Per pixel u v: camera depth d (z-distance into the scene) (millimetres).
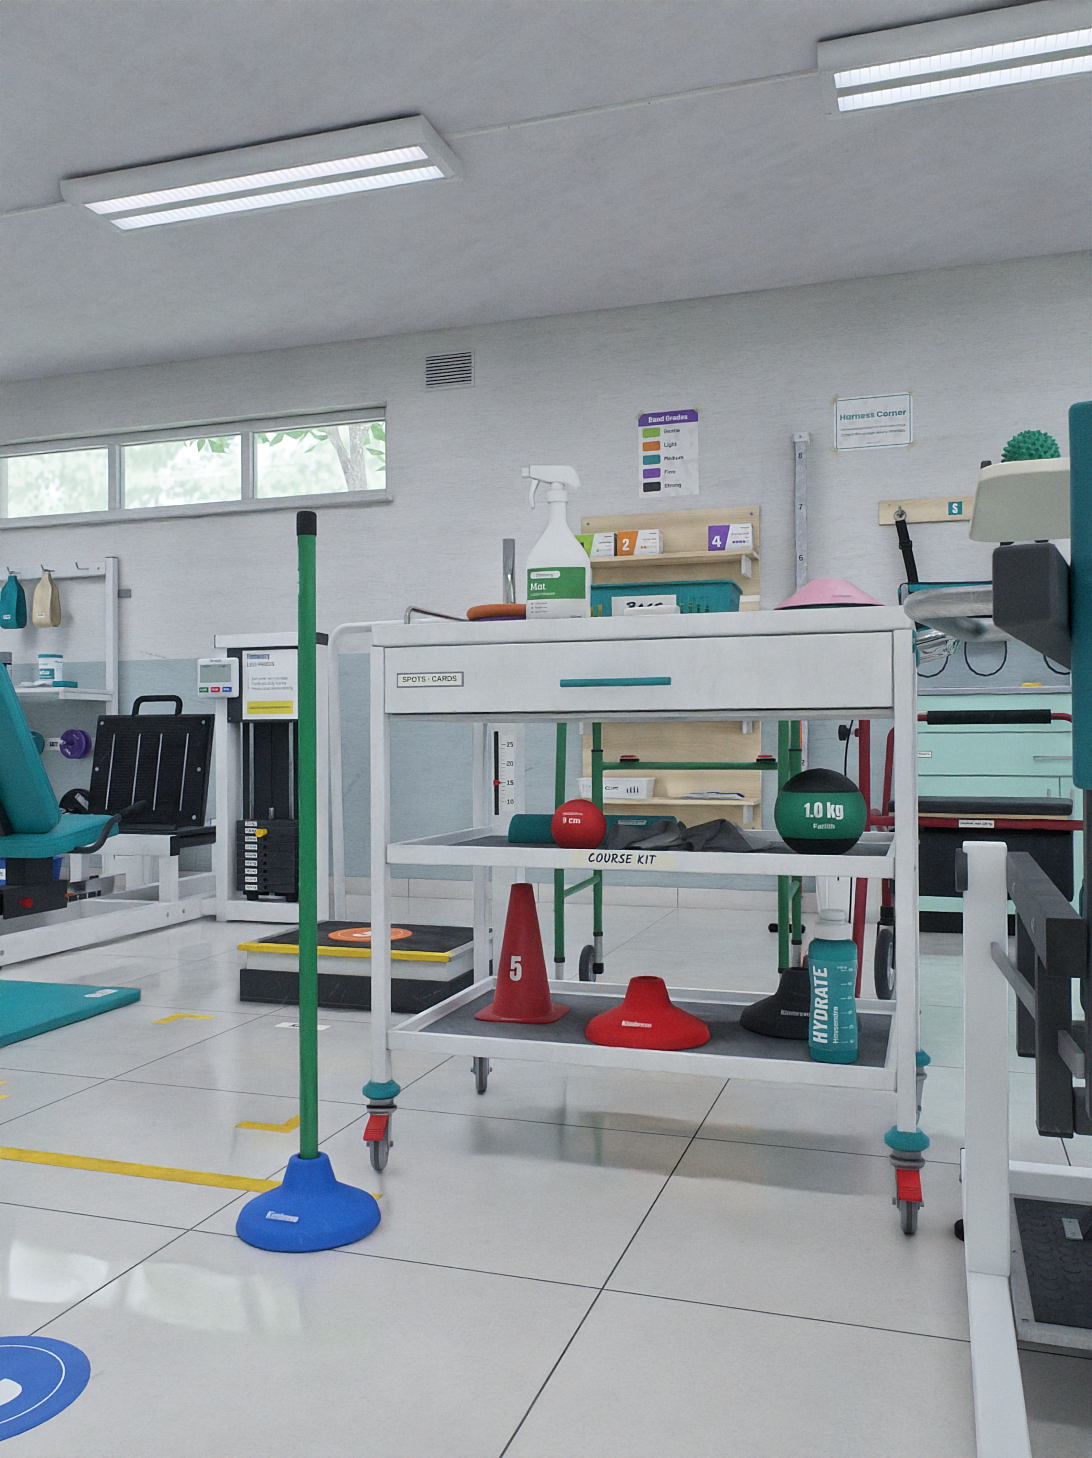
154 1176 1896
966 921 1312
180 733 4677
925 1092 2328
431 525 5272
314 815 1707
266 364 5537
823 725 4739
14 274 4629
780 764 2757
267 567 5529
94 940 4048
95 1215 1743
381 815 1942
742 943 4039
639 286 4785
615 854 1818
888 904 3154
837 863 1718
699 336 4903
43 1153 2005
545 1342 1368
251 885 4552
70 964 3719
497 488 5176
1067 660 621
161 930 4383
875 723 4677
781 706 1743
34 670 5939
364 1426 1203
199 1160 1970
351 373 5400
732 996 2227
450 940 3216
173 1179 1883
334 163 3614
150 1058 2608
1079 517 464
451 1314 1436
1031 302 4508
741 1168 1920
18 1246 1637
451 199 4008
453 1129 2121
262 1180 1877
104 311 5031
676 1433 1188
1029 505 1546
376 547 5356
